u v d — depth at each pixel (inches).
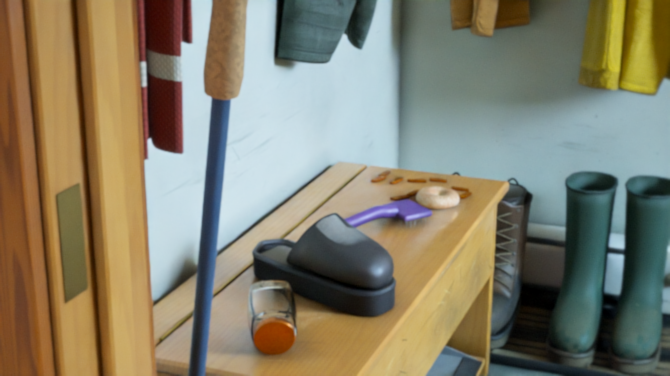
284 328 65.06
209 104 78.08
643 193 107.02
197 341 38.93
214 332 68.77
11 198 29.50
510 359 102.81
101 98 30.84
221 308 72.02
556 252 114.16
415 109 118.54
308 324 69.82
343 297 71.04
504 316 105.52
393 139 118.48
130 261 34.28
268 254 76.45
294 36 86.26
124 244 32.89
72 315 31.63
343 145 104.37
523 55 112.66
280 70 88.81
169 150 65.22
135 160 33.85
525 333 109.17
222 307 72.16
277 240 77.95
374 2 89.41
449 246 82.03
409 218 85.05
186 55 74.17
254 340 65.21
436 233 84.50
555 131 113.81
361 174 97.83
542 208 116.76
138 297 34.99
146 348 35.85
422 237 83.72
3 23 27.93
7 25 27.92
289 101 91.23
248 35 82.62
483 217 88.46
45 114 29.32
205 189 36.46
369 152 111.63
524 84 113.51
